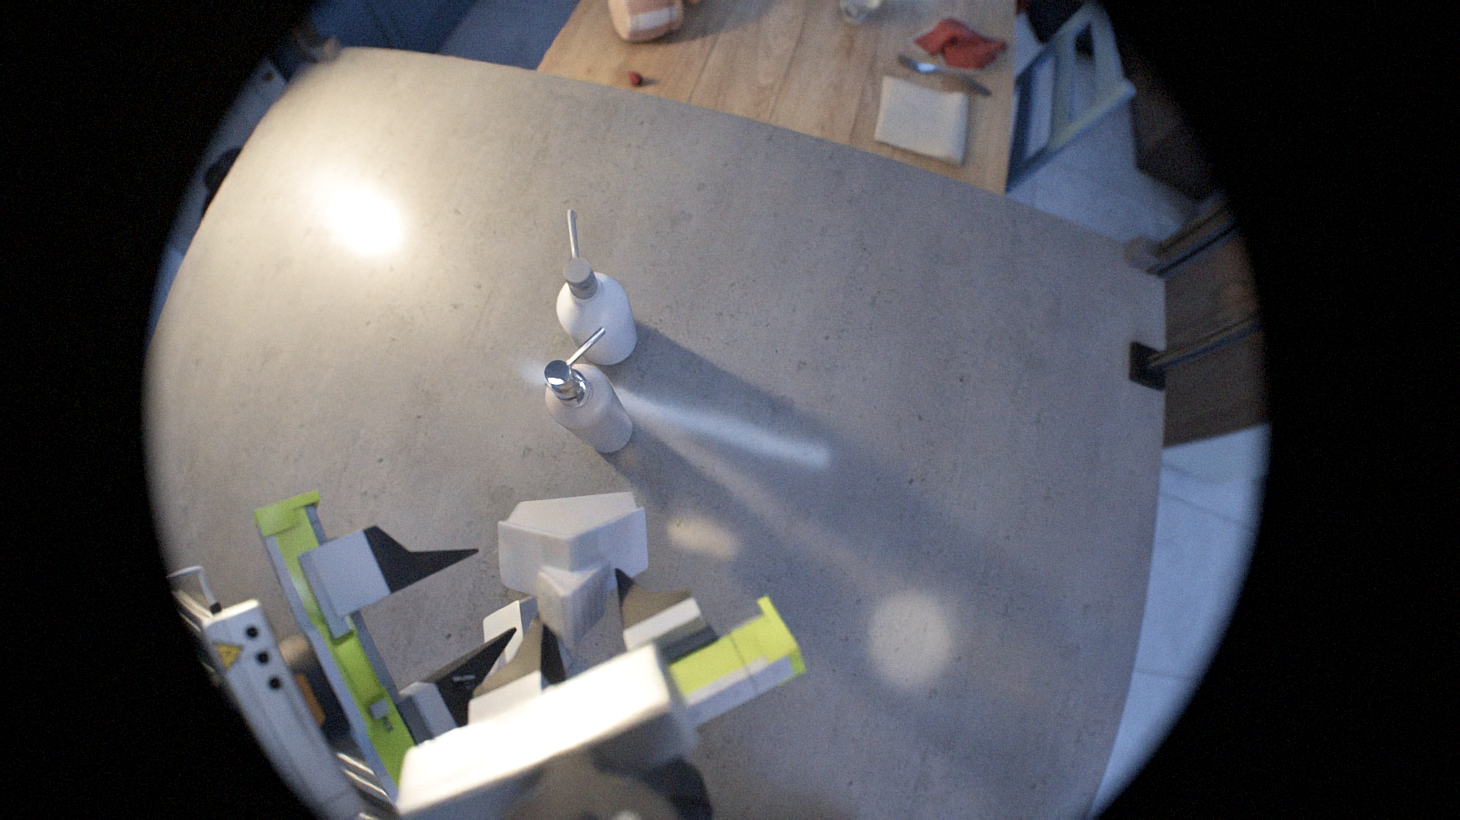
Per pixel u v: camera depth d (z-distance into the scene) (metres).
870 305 0.650
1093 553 0.586
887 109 0.860
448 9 1.707
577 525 0.296
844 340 0.637
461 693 0.246
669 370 0.620
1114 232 1.722
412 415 0.595
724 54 0.882
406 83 0.711
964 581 0.574
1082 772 0.523
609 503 0.348
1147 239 0.657
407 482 0.577
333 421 0.589
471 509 0.573
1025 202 1.728
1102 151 1.814
